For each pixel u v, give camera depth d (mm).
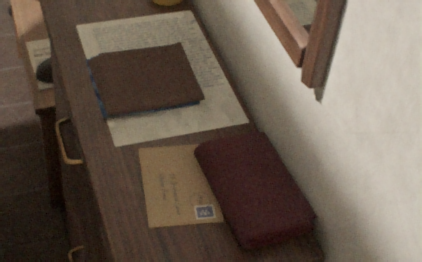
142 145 1140
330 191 1016
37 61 1937
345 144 947
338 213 1003
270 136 1206
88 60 1273
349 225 976
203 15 1447
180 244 1009
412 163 796
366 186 910
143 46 1322
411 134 788
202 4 1441
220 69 1296
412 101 775
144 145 1141
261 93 1211
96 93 1215
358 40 865
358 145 912
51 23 1346
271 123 1191
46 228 2090
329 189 1018
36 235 2068
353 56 885
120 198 1058
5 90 2497
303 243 1032
